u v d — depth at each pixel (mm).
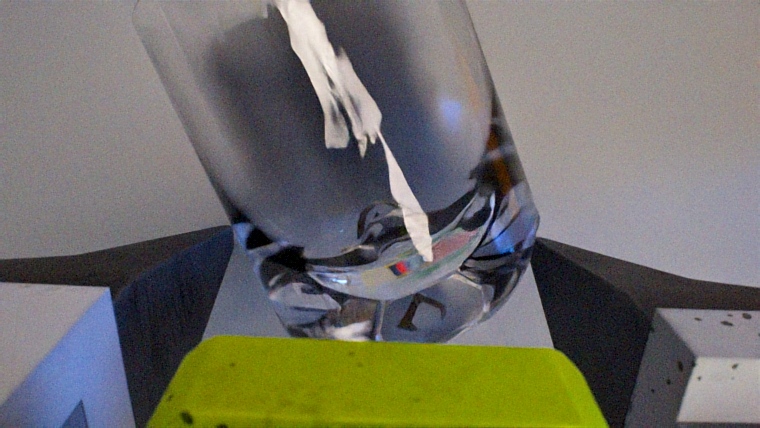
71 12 166
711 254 195
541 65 181
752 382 65
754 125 191
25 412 56
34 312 68
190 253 106
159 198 175
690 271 195
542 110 183
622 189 189
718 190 192
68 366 65
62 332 64
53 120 169
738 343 67
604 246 191
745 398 66
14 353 60
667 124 188
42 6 164
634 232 191
